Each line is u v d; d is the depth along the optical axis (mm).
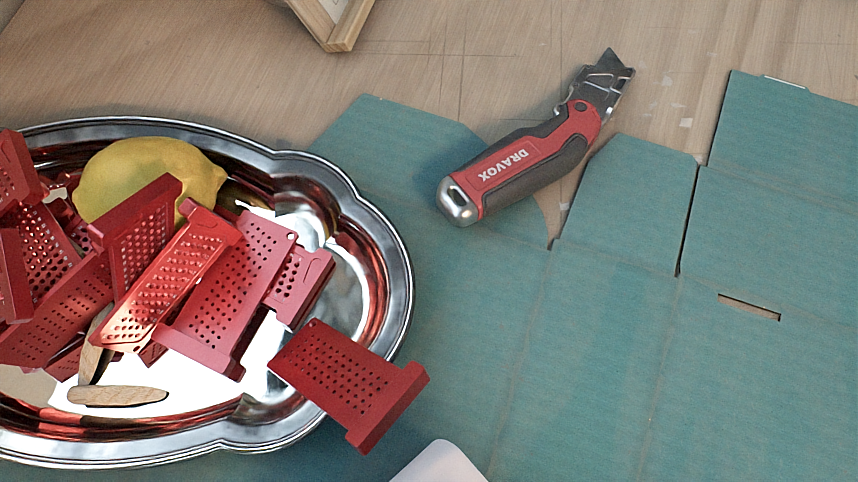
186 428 284
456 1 403
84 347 307
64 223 338
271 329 319
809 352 322
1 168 313
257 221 330
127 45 385
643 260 338
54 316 289
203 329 309
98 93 372
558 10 402
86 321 308
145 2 397
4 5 407
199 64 381
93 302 302
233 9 397
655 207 349
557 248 340
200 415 301
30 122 364
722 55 392
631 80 377
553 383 313
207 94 374
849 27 402
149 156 294
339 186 324
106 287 300
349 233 329
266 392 308
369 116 367
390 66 383
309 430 277
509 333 322
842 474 300
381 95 376
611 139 365
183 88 375
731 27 400
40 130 331
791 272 337
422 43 390
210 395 307
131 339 304
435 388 311
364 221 317
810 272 337
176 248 290
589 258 338
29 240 315
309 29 368
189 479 294
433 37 392
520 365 317
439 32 393
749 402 312
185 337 303
